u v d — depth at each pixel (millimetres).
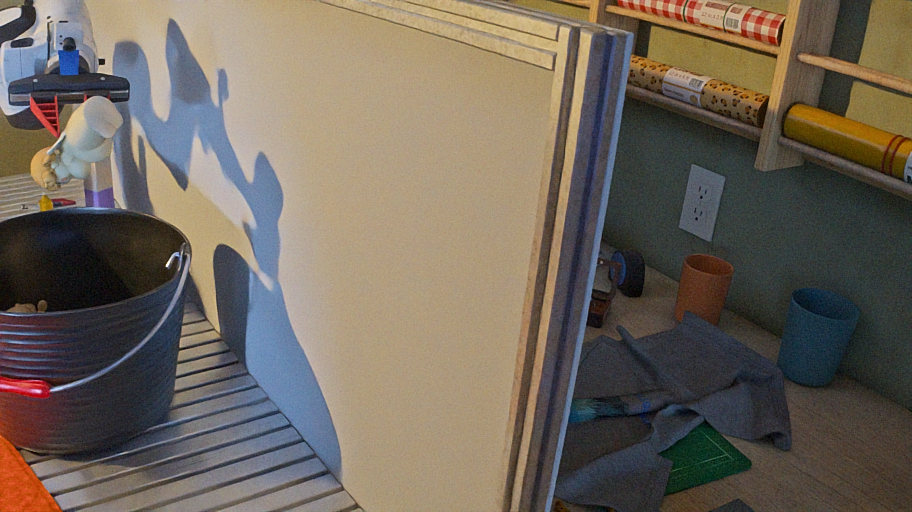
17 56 970
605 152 499
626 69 479
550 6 1486
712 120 1219
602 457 870
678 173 1319
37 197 1730
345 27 743
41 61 993
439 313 707
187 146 1219
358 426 895
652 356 1062
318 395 973
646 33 1310
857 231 1067
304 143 865
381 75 707
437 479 770
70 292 1131
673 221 1349
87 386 904
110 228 1117
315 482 971
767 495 864
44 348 853
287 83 872
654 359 1058
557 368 570
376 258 781
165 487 934
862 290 1077
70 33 933
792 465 916
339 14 748
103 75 998
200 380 1145
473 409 693
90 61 1025
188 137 1207
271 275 1022
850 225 1074
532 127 557
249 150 1003
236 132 1030
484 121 600
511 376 637
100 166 1410
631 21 1302
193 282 1332
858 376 1106
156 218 1092
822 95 1068
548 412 588
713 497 856
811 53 1009
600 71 476
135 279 1132
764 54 1132
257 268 1060
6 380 862
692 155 1286
